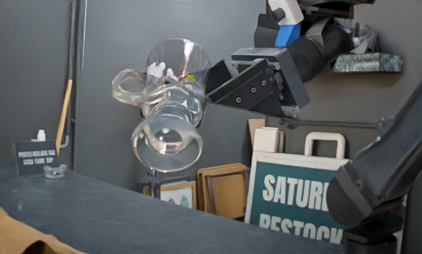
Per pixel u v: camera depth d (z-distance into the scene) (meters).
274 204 1.821
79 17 2.637
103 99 2.697
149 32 2.999
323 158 1.733
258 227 0.747
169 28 3.121
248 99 0.486
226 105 0.474
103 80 2.715
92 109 2.636
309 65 0.540
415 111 0.412
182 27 3.204
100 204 0.877
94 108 2.646
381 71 1.535
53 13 2.542
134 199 0.936
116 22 2.831
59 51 2.539
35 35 2.450
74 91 2.571
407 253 1.472
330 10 0.558
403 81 1.628
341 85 1.822
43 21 2.493
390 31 1.700
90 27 2.699
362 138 1.712
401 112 0.431
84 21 2.676
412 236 1.475
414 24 1.631
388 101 1.660
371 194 0.439
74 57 2.600
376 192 0.433
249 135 3.559
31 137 2.350
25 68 2.384
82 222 0.744
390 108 1.648
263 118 3.702
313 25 0.573
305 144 1.898
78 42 2.610
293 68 0.504
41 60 2.455
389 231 0.449
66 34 2.583
